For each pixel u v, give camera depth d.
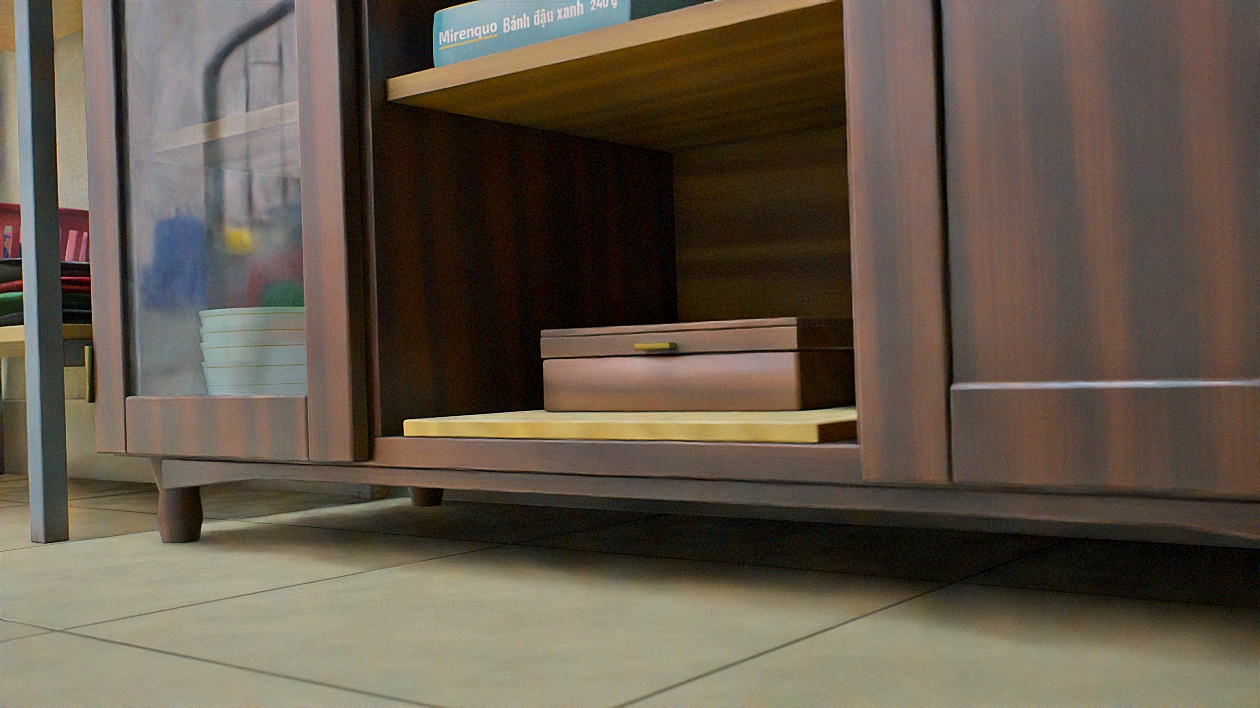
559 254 1.118
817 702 0.566
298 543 1.145
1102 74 0.612
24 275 1.211
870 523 1.143
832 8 0.747
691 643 0.692
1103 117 0.612
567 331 0.976
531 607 0.809
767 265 1.190
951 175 0.660
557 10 0.893
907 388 0.671
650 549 1.040
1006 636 0.684
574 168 1.137
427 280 0.995
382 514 1.352
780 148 1.179
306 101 0.972
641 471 0.804
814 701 0.568
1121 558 0.923
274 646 0.718
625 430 0.811
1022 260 0.637
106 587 0.939
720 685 0.601
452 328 1.015
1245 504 0.592
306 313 0.976
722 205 1.219
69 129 1.989
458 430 0.904
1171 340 0.595
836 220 1.145
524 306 1.081
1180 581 0.826
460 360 1.021
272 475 1.042
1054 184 0.627
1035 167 0.632
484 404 1.040
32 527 1.211
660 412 0.925
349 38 0.955
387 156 0.966
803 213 1.165
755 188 1.196
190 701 0.604
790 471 0.737
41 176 1.206
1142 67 0.600
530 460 0.862
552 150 1.114
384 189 0.963
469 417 0.946
